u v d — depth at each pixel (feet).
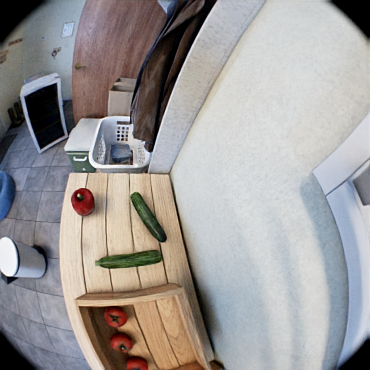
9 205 1.781
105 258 1.019
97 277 0.951
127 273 1.103
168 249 1.408
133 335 0.712
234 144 0.881
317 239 0.380
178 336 0.839
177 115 1.276
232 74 0.805
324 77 0.247
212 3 0.422
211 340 0.935
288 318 0.370
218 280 0.994
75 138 3.125
